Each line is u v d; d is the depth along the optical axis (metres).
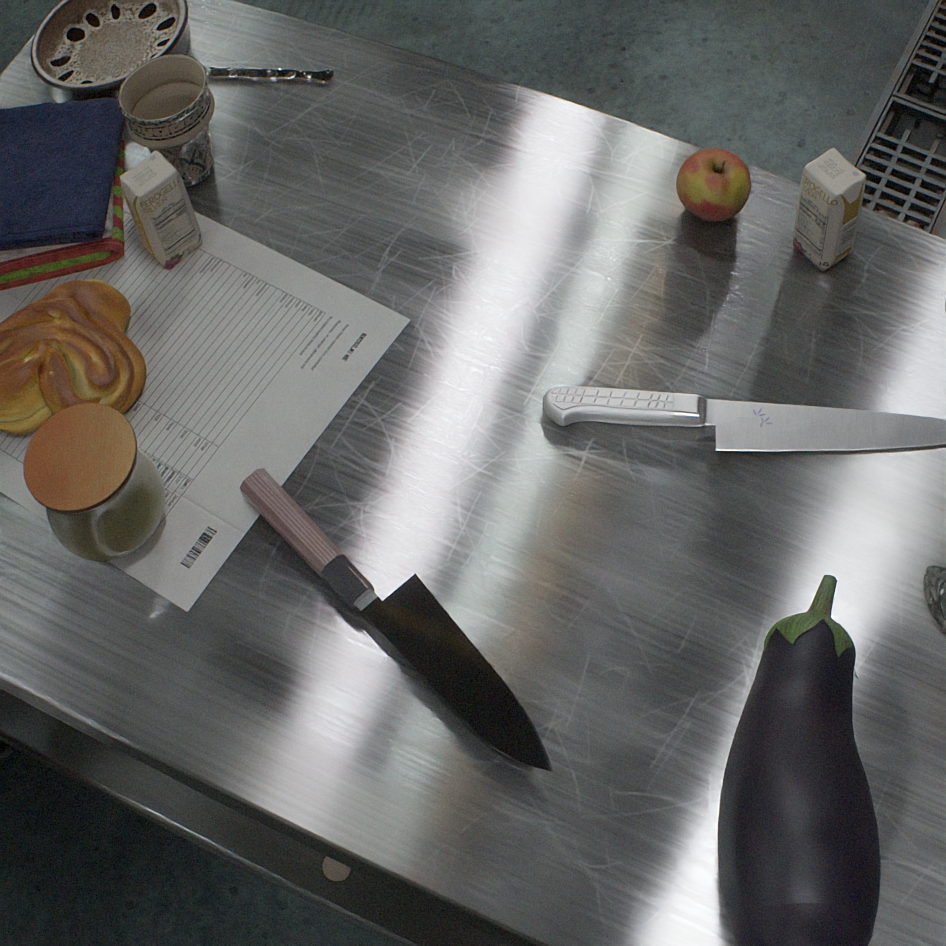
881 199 2.155
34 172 1.246
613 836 1.087
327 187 1.293
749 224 1.280
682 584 1.157
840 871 0.954
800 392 1.219
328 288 1.253
